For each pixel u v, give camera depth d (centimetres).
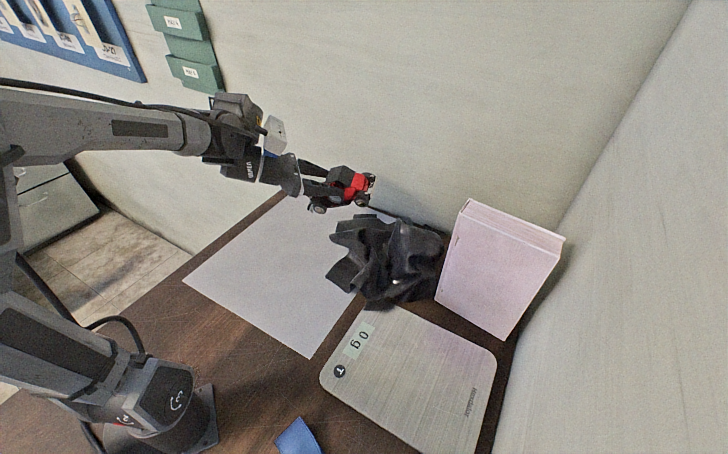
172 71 80.2
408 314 51.6
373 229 62.0
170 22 69.9
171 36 75.1
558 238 38.9
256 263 61.2
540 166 50.2
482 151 53.6
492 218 41.4
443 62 48.3
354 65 56.1
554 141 47.0
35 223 165.2
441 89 50.9
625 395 17.6
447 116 53.0
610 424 17.9
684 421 13.0
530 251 38.0
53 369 21.5
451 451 38.0
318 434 40.6
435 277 58.0
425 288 56.0
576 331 28.1
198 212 132.3
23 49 123.3
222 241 65.5
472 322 52.5
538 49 41.4
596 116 42.6
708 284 14.7
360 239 60.8
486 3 41.3
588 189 43.9
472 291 48.3
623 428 16.6
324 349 48.9
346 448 39.5
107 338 27.1
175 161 114.7
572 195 50.4
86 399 25.0
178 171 118.4
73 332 22.8
